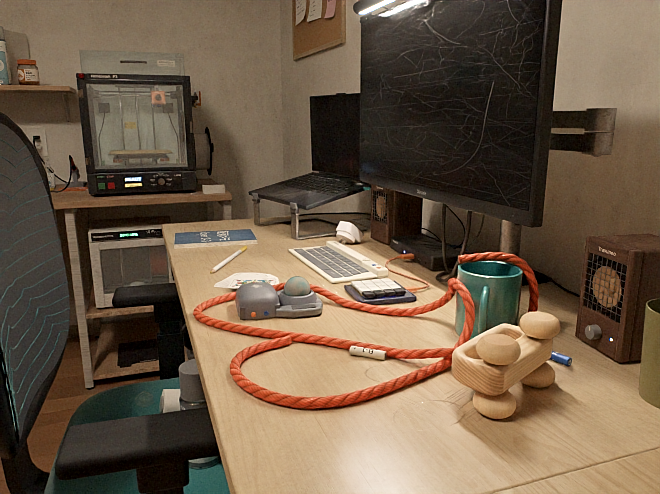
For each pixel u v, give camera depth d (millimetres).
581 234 897
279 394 530
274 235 1303
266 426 495
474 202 758
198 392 812
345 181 1369
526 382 563
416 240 1115
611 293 634
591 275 652
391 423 499
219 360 631
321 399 522
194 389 810
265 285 793
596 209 863
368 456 451
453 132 792
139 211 2498
